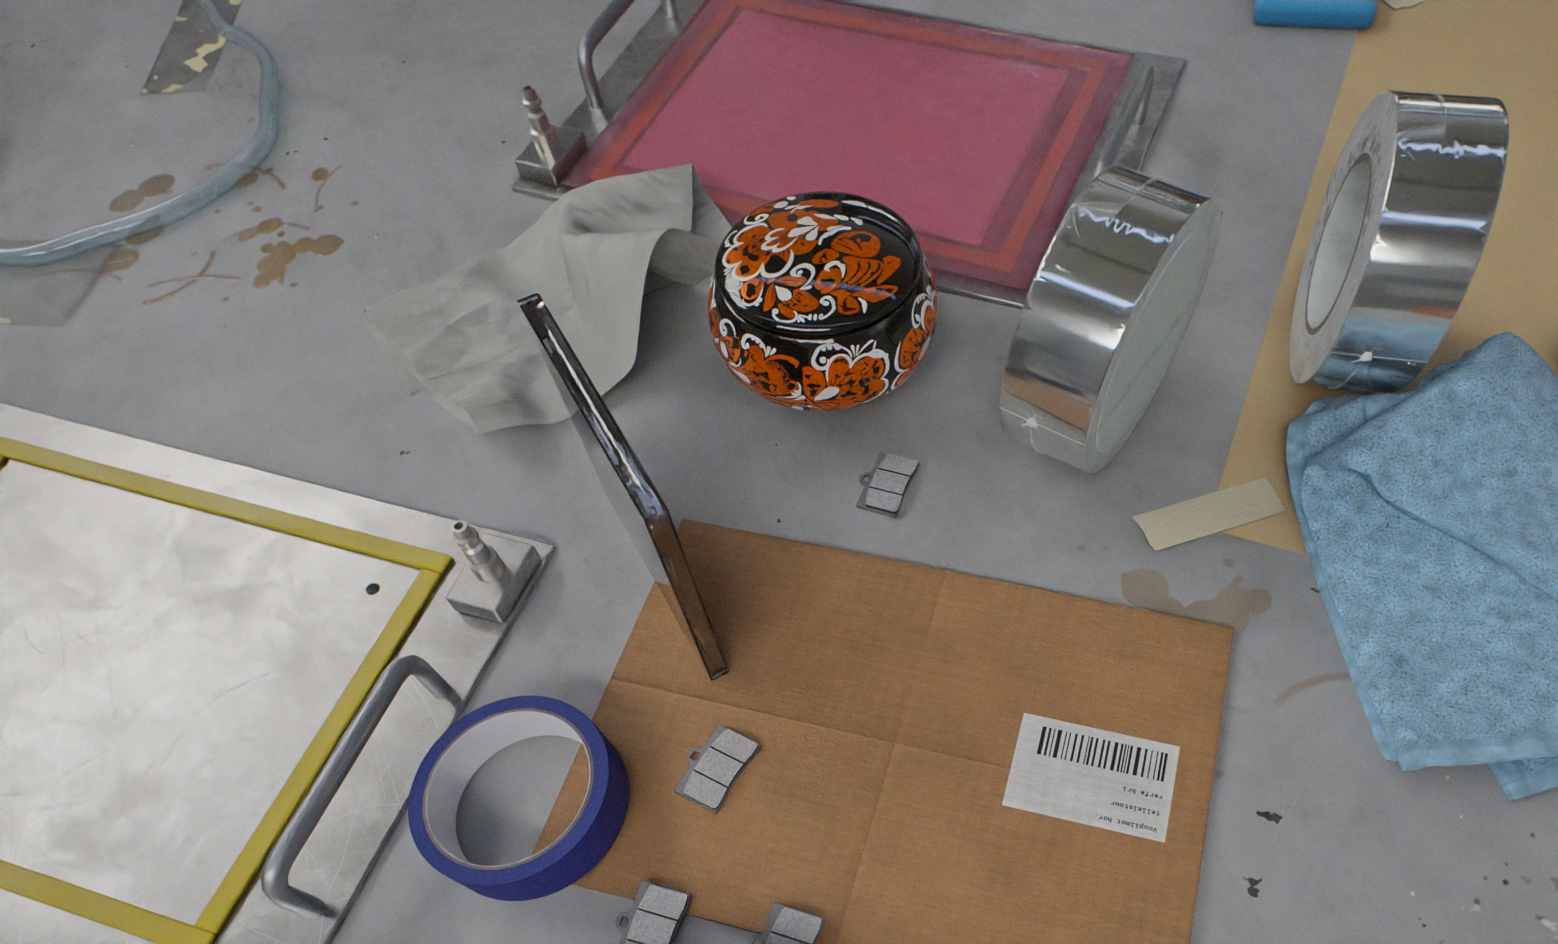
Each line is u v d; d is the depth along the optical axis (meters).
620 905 0.419
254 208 0.633
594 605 0.487
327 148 0.659
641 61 0.684
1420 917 0.404
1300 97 0.647
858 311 0.470
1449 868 0.413
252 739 0.456
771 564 0.489
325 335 0.580
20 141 0.672
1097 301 0.404
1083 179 0.613
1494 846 0.417
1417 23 0.676
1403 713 0.431
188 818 0.439
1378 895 0.409
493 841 0.433
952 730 0.445
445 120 0.669
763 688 0.458
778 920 0.404
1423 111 0.424
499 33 0.712
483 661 0.470
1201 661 0.456
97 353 0.579
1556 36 0.663
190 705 0.465
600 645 0.477
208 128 0.672
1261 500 0.500
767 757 0.442
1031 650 0.462
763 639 0.470
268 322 0.586
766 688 0.458
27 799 0.446
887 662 0.462
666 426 0.538
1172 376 0.542
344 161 0.652
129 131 0.673
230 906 0.417
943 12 0.705
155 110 0.683
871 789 0.433
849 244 0.481
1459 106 0.425
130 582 0.499
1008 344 0.557
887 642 0.467
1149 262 0.397
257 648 0.478
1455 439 0.462
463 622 0.481
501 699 0.434
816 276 0.473
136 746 0.456
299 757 0.451
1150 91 0.617
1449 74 0.650
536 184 0.629
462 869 0.398
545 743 0.454
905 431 0.531
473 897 0.422
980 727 0.445
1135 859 0.415
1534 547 0.438
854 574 0.485
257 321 0.587
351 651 0.476
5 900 0.425
